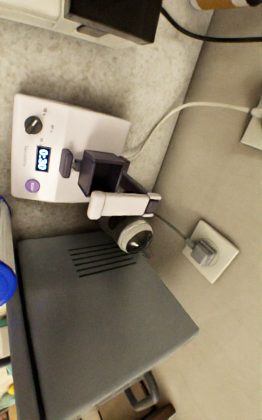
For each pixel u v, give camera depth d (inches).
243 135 9.58
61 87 8.80
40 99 7.27
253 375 9.82
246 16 8.69
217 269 11.59
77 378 6.73
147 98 11.42
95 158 7.44
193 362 13.93
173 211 15.15
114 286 11.32
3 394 33.44
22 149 8.10
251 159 9.63
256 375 9.67
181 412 15.27
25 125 7.41
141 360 7.95
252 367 9.89
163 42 9.75
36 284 9.89
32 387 6.12
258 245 9.63
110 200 6.14
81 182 8.59
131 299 10.81
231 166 10.68
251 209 9.86
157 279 12.76
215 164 11.59
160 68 10.62
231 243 10.91
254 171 9.55
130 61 9.60
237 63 9.53
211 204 12.10
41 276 10.43
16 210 11.38
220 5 7.94
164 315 10.39
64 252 12.58
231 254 10.72
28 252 11.62
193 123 12.68
